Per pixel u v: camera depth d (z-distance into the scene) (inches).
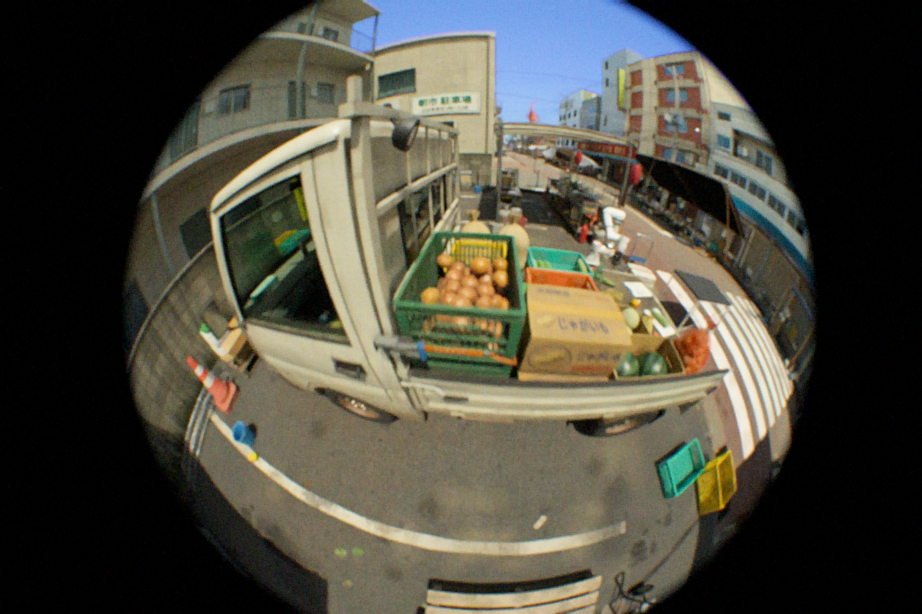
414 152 27.44
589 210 142.03
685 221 279.49
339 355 29.78
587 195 154.69
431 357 30.59
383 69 156.27
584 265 66.67
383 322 23.87
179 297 34.15
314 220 16.86
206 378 37.90
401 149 17.14
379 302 22.16
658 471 38.53
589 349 25.75
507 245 37.76
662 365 32.20
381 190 20.96
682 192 241.10
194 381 41.60
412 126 15.06
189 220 48.46
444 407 36.89
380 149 18.27
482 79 175.43
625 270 103.73
